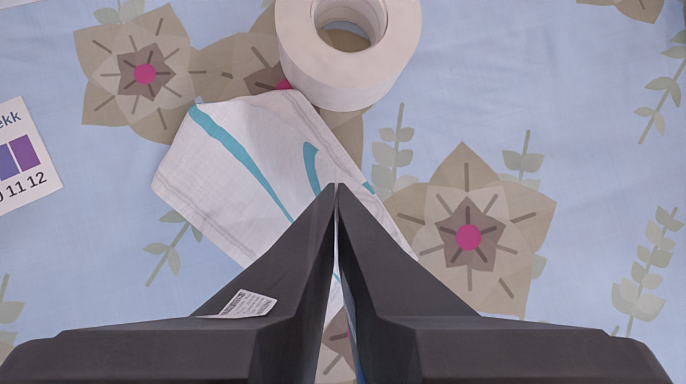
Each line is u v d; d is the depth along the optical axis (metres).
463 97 0.300
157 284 0.273
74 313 0.267
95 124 0.276
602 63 0.311
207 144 0.272
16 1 0.273
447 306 0.076
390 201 0.290
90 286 0.269
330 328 0.280
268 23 0.291
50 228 0.269
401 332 0.059
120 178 0.275
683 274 0.305
